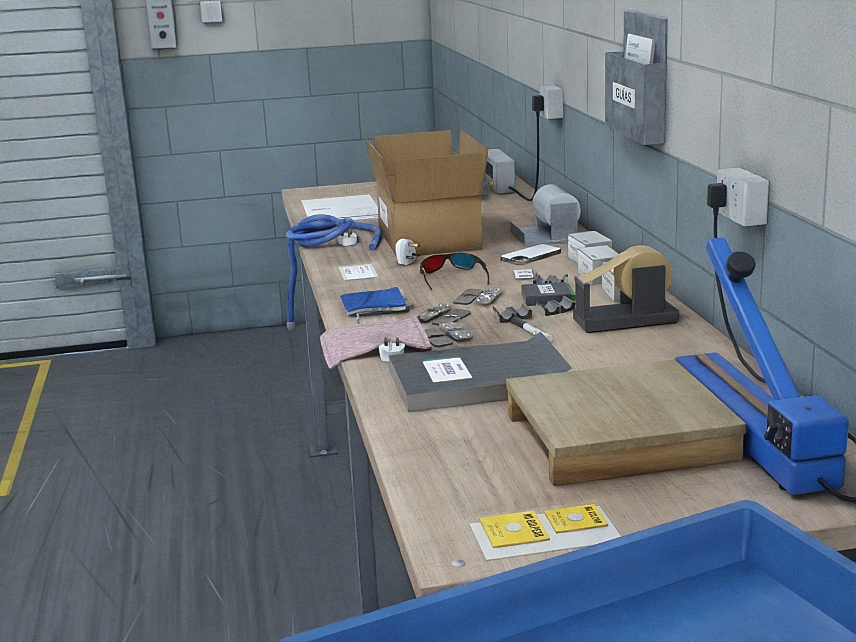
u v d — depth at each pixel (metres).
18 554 3.406
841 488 1.689
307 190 3.688
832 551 1.158
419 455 1.853
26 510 3.663
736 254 1.836
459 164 2.858
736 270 1.818
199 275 5.082
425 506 1.693
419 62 4.978
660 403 1.840
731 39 2.145
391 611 1.092
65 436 4.184
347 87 4.952
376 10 4.875
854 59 1.747
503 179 3.508
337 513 3.556
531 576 1.146
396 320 2.472
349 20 4.866
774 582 1.225
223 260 5.082
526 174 3.658
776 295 2.076
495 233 3.100
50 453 4.053
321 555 3.326
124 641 2.969
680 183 2.452
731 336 2.130
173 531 3.495
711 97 2.256
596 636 1.149
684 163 2.420
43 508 3.670
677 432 1.739
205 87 4.838
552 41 3.239
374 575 2.828
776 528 1.213
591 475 1.741
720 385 1.913
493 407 2.018
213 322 5.161
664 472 1.761
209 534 3.468
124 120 4.719
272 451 3.990
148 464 3.937
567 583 1.169
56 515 3.623
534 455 1.835
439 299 2.593
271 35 4.824
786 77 1.957
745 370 2.127
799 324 2.003
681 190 2.450
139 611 3.095
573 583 1.173
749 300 1.830
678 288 2.524
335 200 3.538
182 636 2.978
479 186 2.933
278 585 3.186
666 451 1.754
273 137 4.957
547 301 2.501
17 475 3.901
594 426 1.770
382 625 1.084
